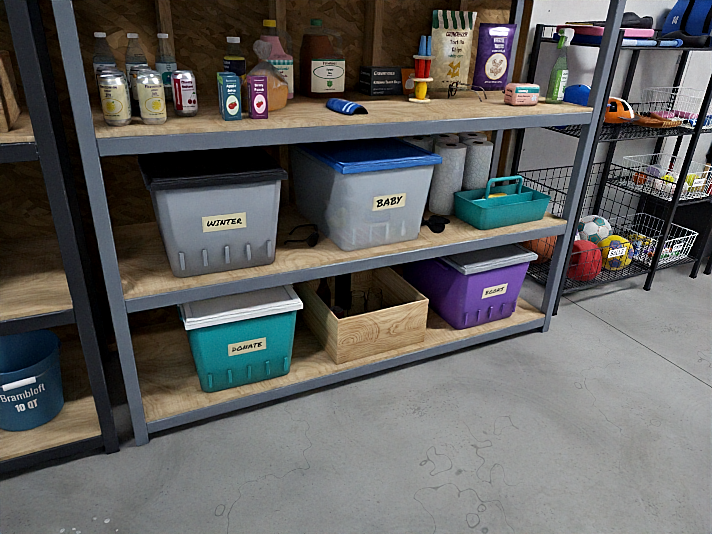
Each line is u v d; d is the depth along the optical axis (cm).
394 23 222.1
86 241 190.4
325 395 198.8
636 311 266.3
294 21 204.1
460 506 156.6
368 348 203.5
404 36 226.5
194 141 140.2
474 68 248.6
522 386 208.6
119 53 182.9
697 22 249.8
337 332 193.1
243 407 184.7
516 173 267.6
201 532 145.4
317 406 193.1
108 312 219.3
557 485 165.2
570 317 258.2
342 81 192.2
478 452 176.2
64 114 183.1
